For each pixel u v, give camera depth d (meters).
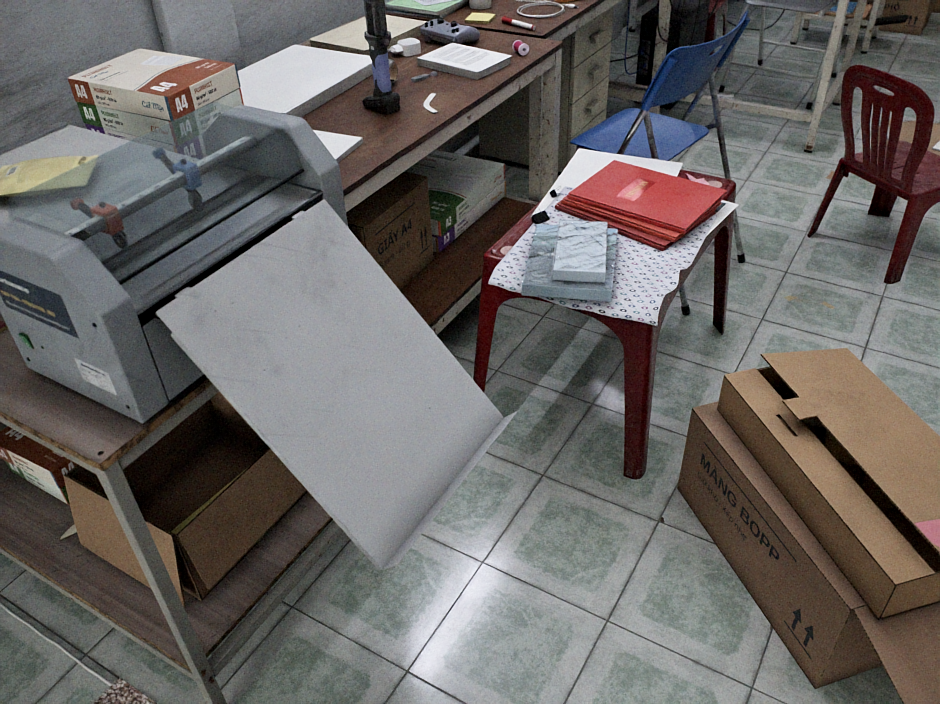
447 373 1.302
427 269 2.339
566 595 1.712
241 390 1.076
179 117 1.669
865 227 2.860
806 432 1.557
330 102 2.002
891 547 1.338
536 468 2.004
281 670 1.600
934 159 2.604
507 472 1.997
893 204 2.867
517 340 2.417
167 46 2.049
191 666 1.397
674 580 1.731
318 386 1.149
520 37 2.351
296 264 1.198
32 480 1.776
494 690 1.550
